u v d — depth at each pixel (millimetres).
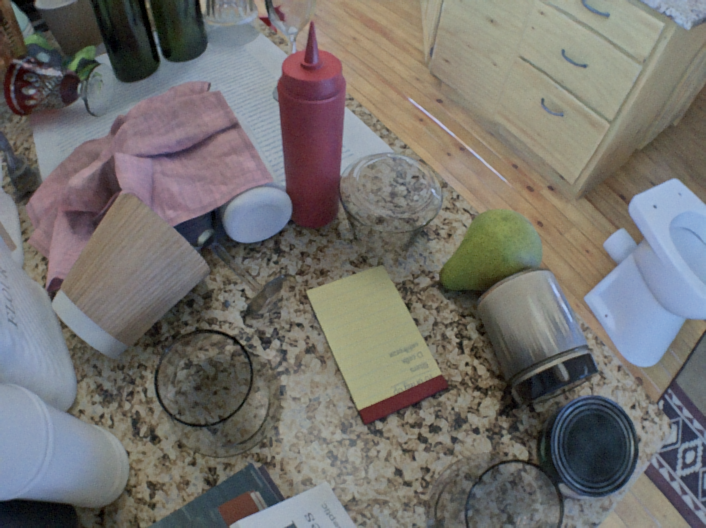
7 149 394
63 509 256
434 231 440
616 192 1770
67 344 350
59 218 411
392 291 392
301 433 327
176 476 300
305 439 325
